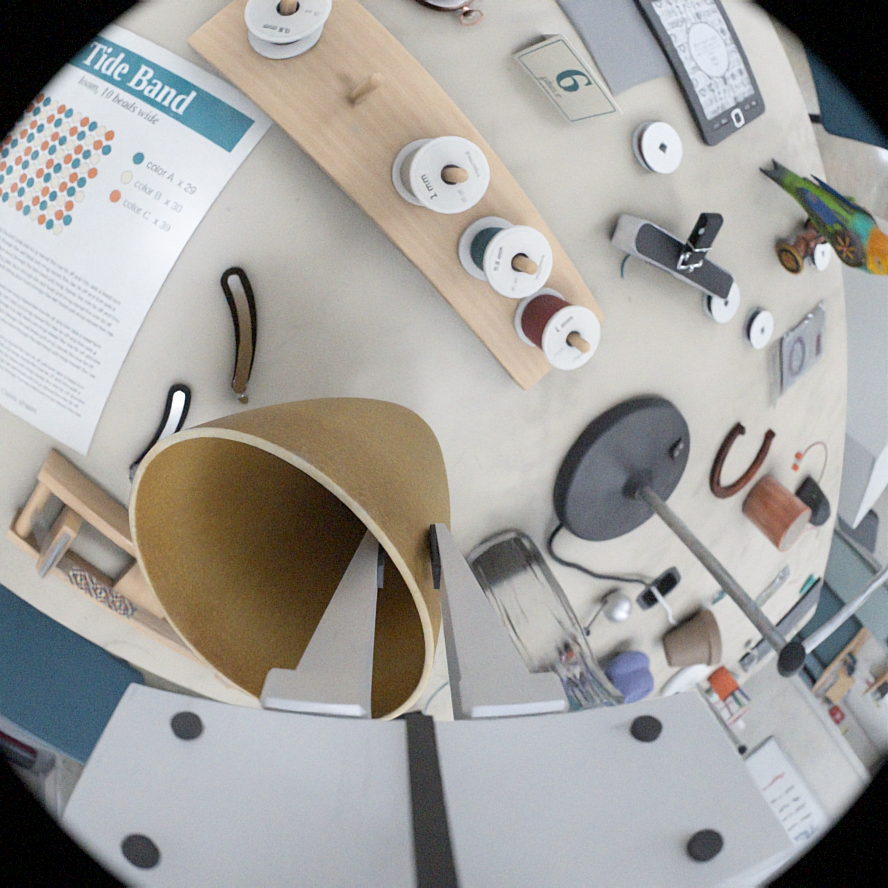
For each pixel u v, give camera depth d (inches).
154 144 8.40
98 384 10.99
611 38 10.00
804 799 62.47
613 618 23.91
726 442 21.40
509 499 18.46
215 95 8.31
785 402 22.25
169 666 17.59
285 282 11.75
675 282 15.68
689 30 9.78
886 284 40.01
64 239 8.58
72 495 11.16
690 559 26.70
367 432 7.72
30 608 17.34
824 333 20.20
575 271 13.41
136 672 22.90
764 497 24.30
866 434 33.89
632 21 9.69
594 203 13.18
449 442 16.16
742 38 10.45
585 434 17.63
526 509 19.07
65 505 12.33
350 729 2.78
